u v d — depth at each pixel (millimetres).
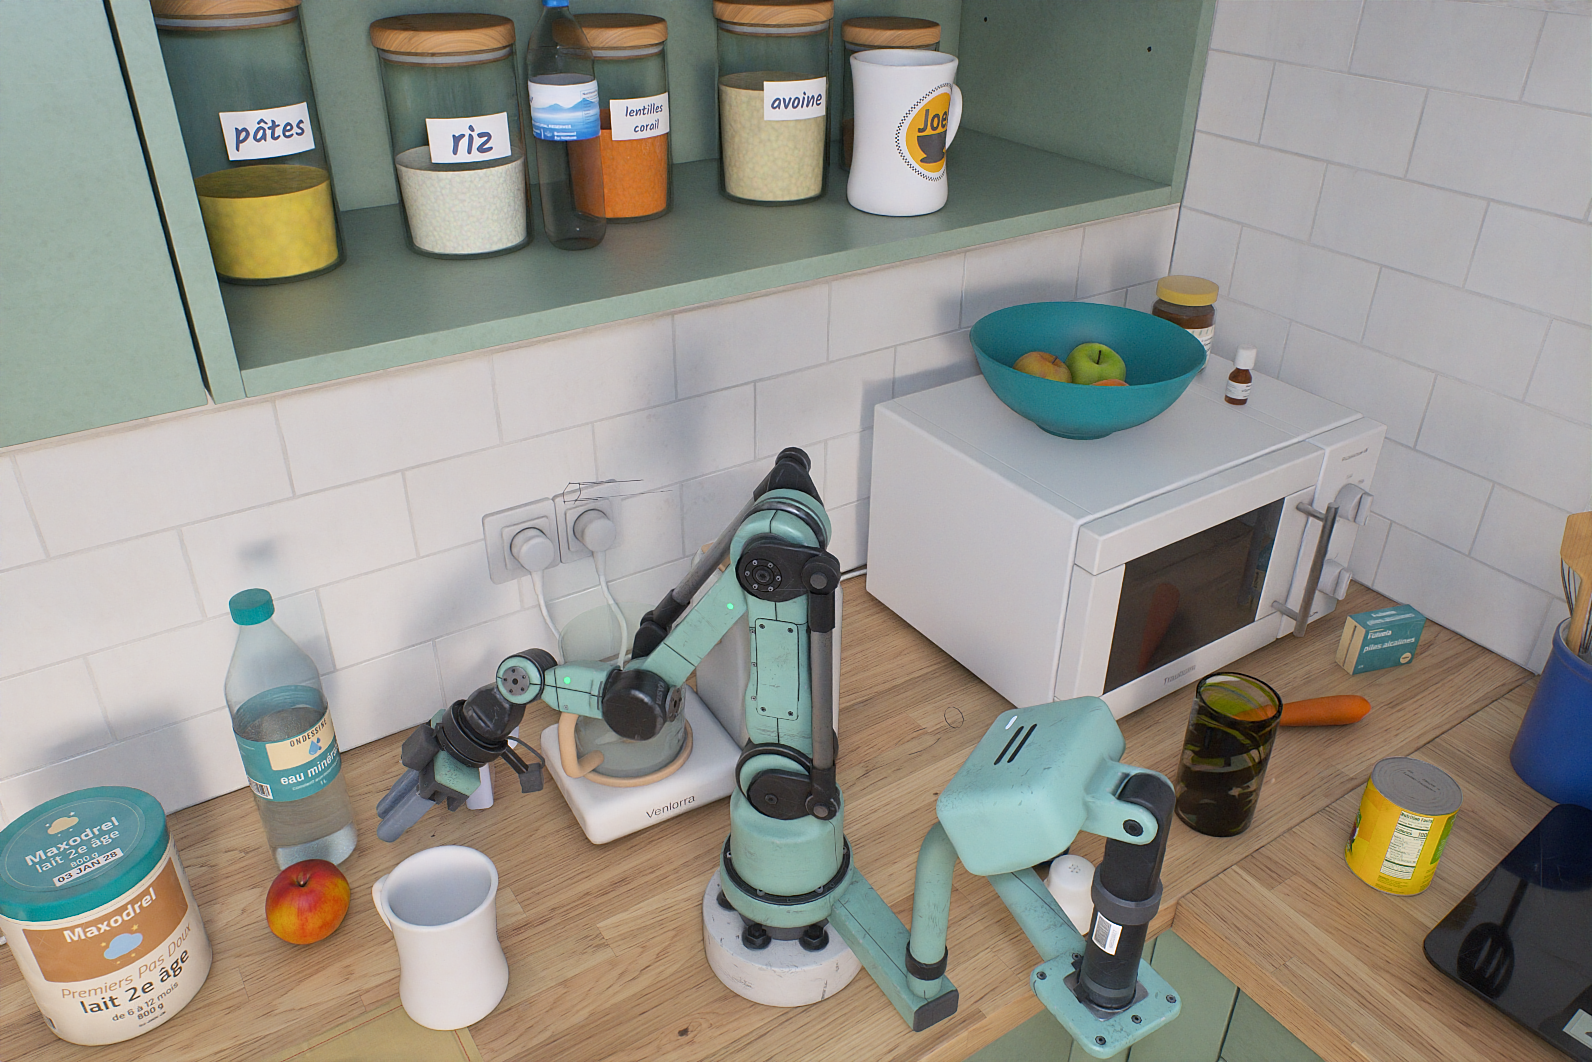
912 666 1387
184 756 1149
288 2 776
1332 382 1502
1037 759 572
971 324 1494
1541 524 1333
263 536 1098
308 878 1019
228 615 1113
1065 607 1192
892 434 1356
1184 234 1629
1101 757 589
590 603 1346
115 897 890
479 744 969
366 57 960
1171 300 1405
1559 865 1092
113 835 925
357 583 1173
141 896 909
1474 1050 956
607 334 1209
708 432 1335
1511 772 1241
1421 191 1342
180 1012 974
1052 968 649
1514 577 1376
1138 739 1280
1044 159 1184
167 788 1153
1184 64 1053
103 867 896
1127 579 1190
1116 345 1376
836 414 1432
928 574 1373
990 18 1232
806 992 977
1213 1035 1158
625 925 1056
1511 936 1021
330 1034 957
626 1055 944
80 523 1004
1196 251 1620
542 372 1187
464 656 1281
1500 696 1353
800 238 948
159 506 1034
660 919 1062
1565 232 1230
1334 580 1381
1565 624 1194
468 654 1283
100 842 918
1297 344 1529
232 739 1169
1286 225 1495
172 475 1029
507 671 951
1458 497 1405
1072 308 1388
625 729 937
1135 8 1080
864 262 936
